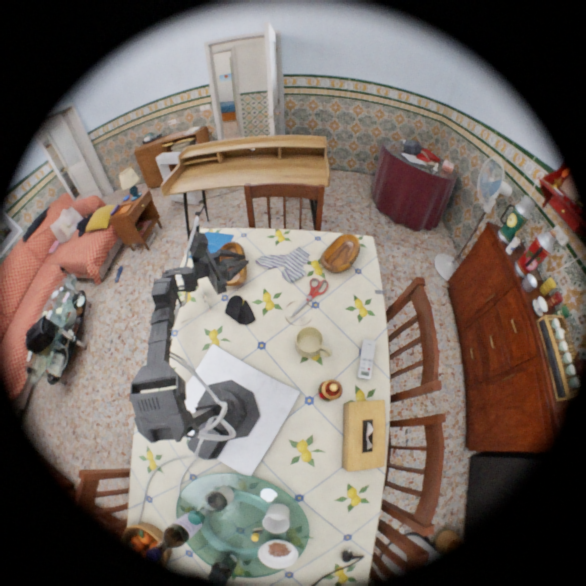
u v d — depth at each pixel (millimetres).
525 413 590
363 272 959
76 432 1023
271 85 1367
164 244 2146
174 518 407
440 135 1984
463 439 1071
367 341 772
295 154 1606
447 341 1528
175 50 1252
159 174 2629
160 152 2305
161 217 2420
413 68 1335
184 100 1925
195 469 538
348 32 1134
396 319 1655
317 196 1066
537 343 633
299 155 1594
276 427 628
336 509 465
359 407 602
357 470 492
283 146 1439
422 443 1124
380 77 1571
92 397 1239
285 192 1081
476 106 1129
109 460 967
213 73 1655
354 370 738
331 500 487
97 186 2827
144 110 1915
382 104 1893
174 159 1937
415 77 1431
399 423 651
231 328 829
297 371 743
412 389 623
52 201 1716
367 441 540
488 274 1140
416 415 1247
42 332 942
